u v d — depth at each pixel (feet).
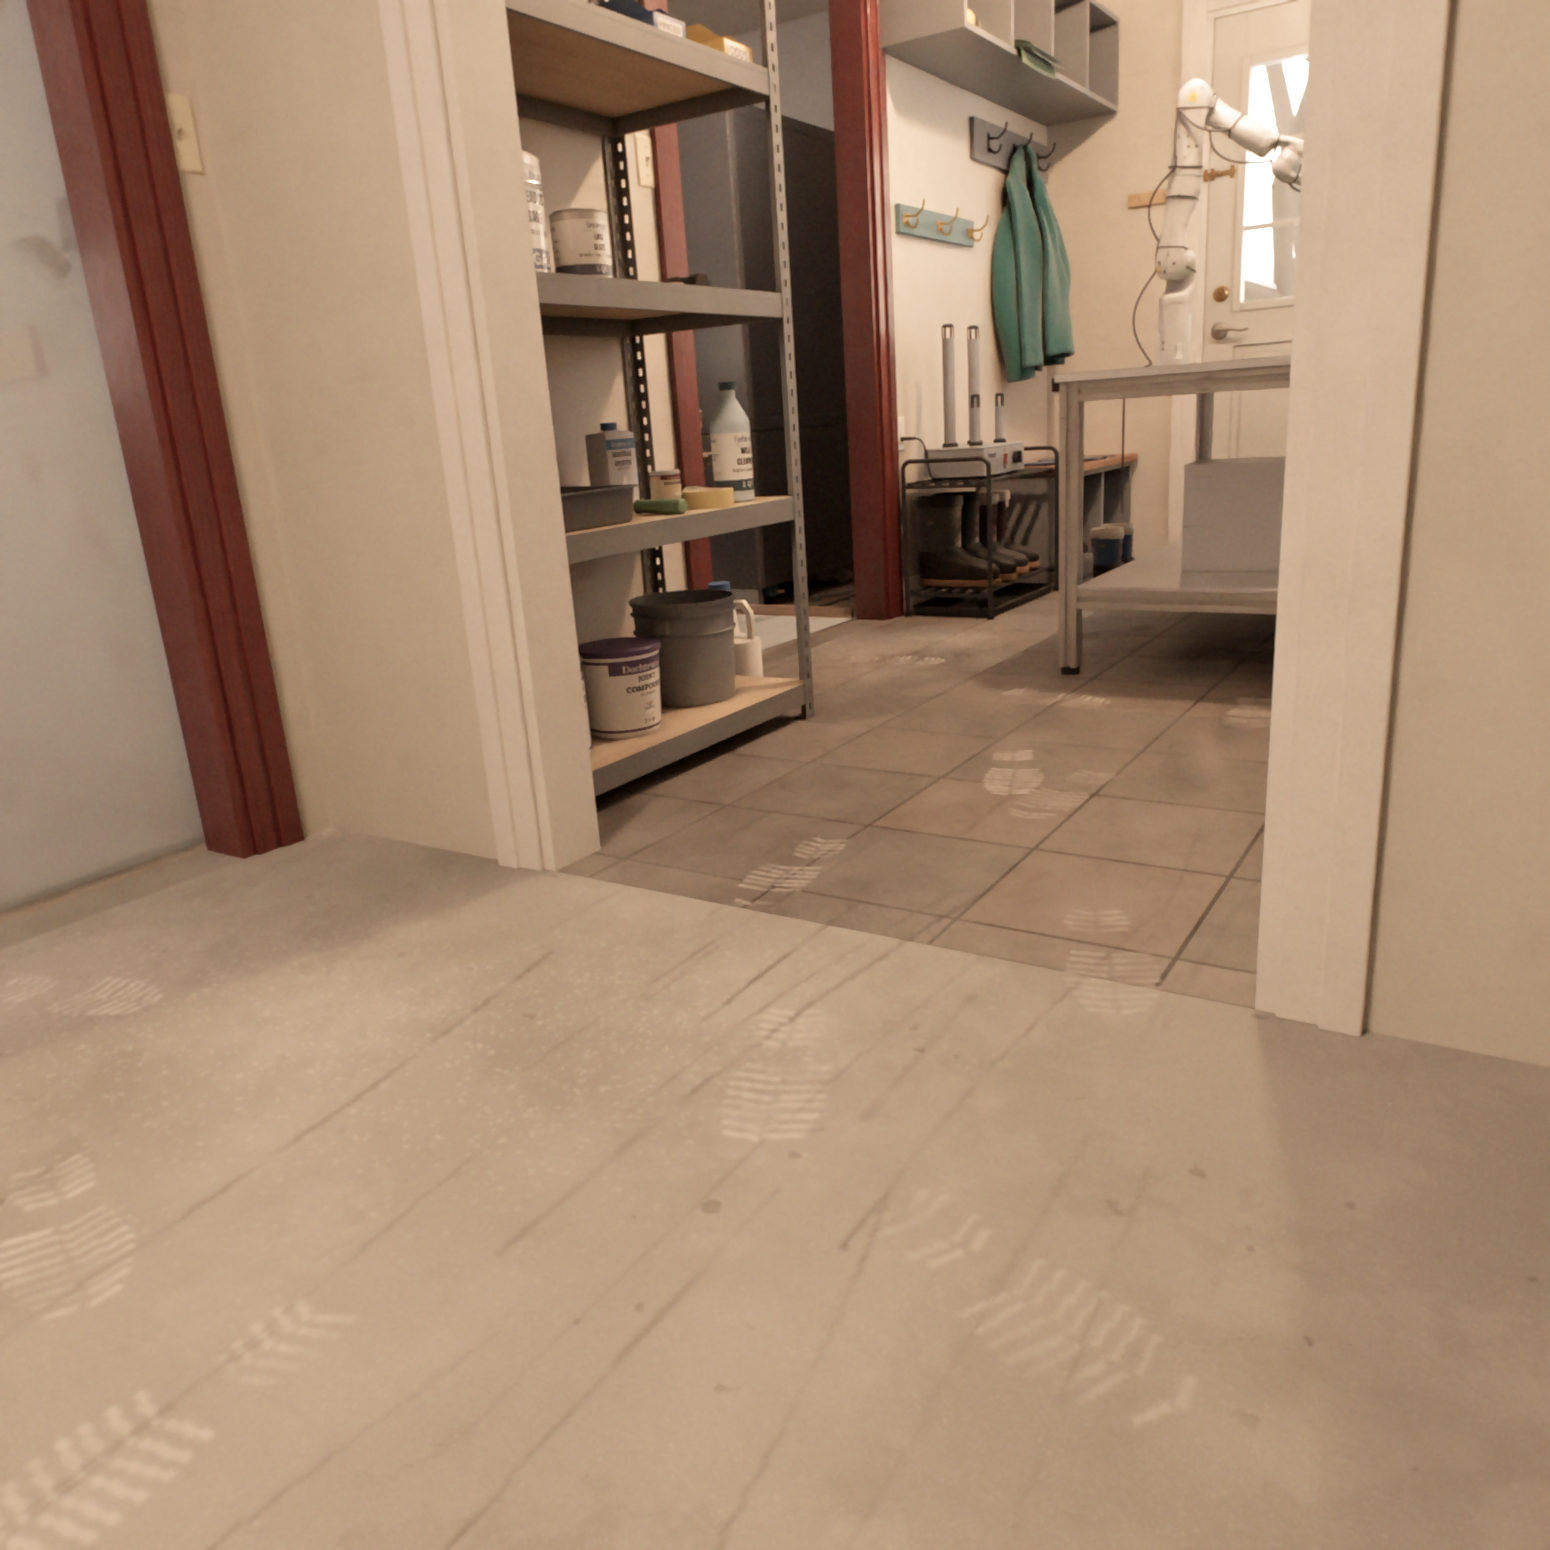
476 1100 4.273
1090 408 16.773
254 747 6.943
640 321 9.248
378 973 5.357
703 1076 4.329
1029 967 4.993
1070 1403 2.811
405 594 6.504
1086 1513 2.531
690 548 10.235
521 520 5.983
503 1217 3.622
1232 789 7.037
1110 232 15.998
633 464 8.851
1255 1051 4.247
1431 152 3.468
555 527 6.192
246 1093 4.425
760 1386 2.922
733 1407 2.865
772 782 7.782
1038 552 15.016
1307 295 3.792
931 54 12.398
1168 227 11.153
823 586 16.584
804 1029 4.613
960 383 14.586
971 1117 3.968
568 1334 3.133
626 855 6.629
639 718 7.955
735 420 8.508
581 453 9.064
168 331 6.272
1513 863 3.919
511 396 5.842
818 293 15.103
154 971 5.539
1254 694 9.176
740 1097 4.178
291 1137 4.121
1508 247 3.482
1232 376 8.900
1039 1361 2.940
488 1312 3.232
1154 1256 3.271
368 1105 4.288
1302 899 4.289
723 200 13.459
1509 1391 2.762
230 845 7.040
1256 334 15.390
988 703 9.457
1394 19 3.431
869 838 6.636
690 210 13.721
